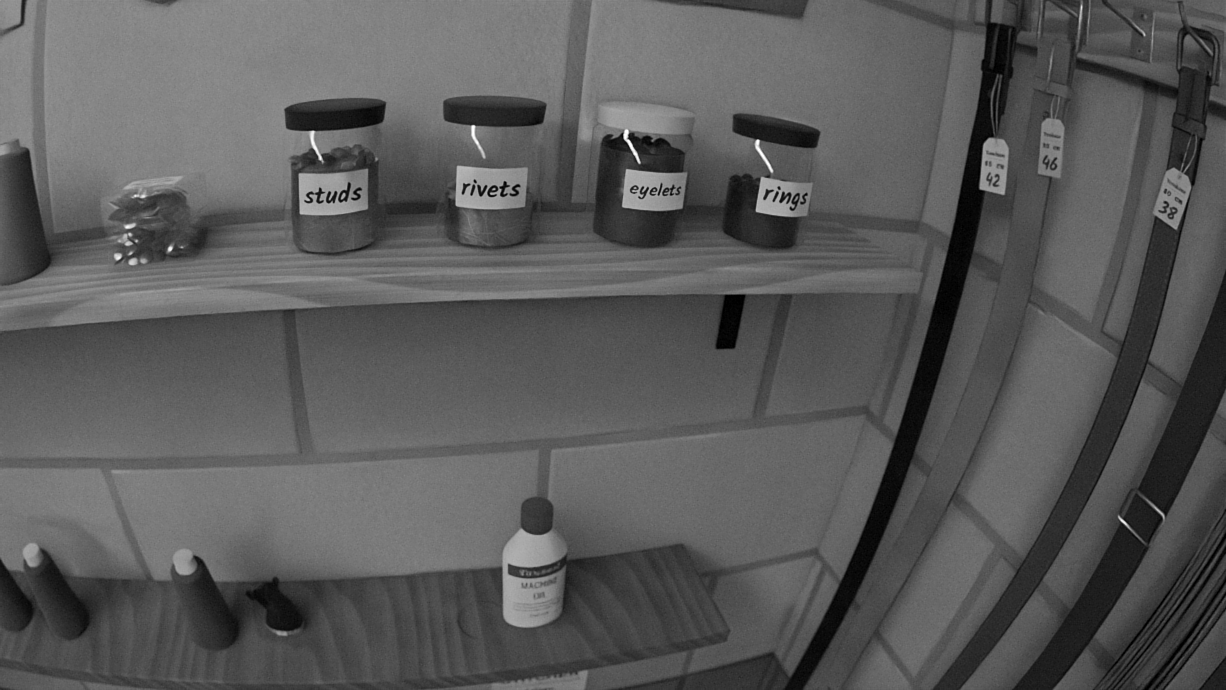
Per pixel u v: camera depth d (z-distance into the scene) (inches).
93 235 16.29
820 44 20.56
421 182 19.25
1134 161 14.76
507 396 23.55
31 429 17.94
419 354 21.81
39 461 18.66
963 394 21.12
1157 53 12.29
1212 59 10.33
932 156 24.03
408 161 18.82
